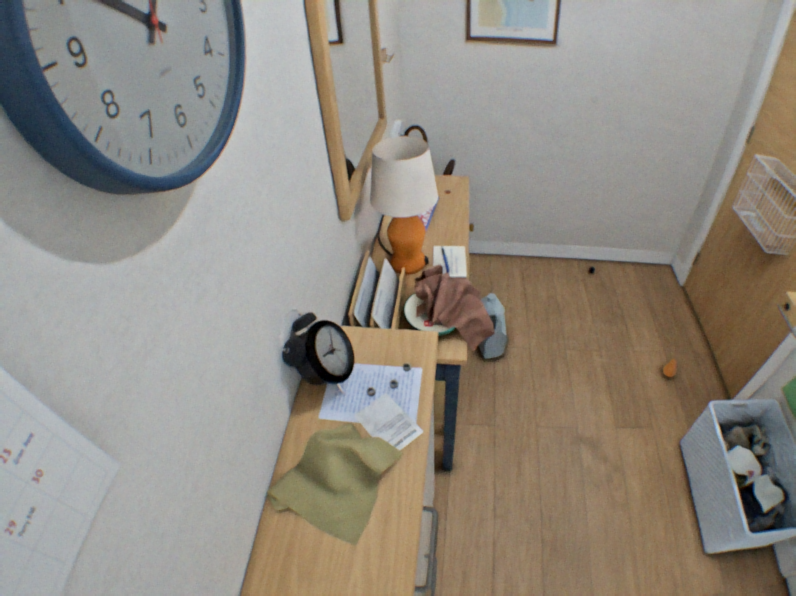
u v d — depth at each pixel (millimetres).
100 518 284
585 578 1306
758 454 1343
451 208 1558
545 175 2176
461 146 2116
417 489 631
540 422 1787
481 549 1422
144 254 353
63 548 223
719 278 1923
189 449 429
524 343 2103
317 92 785
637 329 2122
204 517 449
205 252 459
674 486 1510
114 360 316
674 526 1393
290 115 668
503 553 1405
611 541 1391
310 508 607
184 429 421
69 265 263
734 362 1751
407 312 1151
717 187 1921
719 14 1413
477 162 2173
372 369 799
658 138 1913
